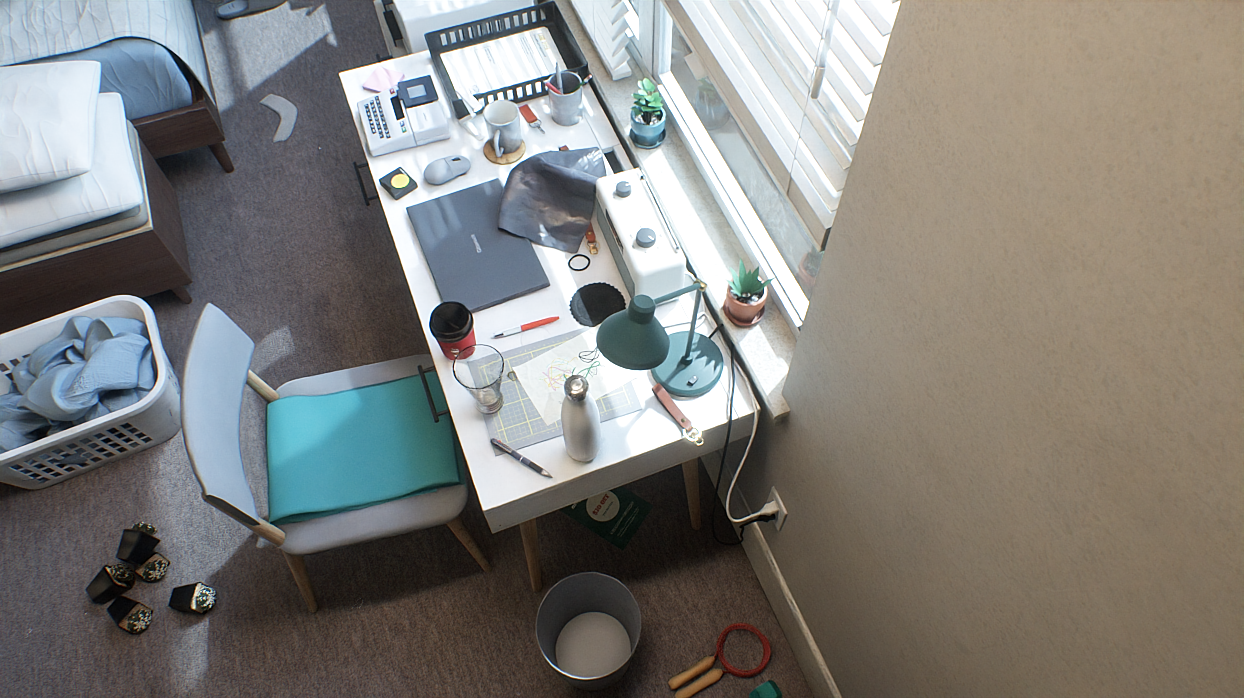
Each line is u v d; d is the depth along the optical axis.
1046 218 0.841
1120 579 0.915
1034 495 1.012
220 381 1.796
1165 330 0.748
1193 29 0.633
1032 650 1.130
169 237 2.560
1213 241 0.675
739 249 1.892
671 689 2.168
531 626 2.258
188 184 3.003
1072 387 0.886
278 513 1.889
